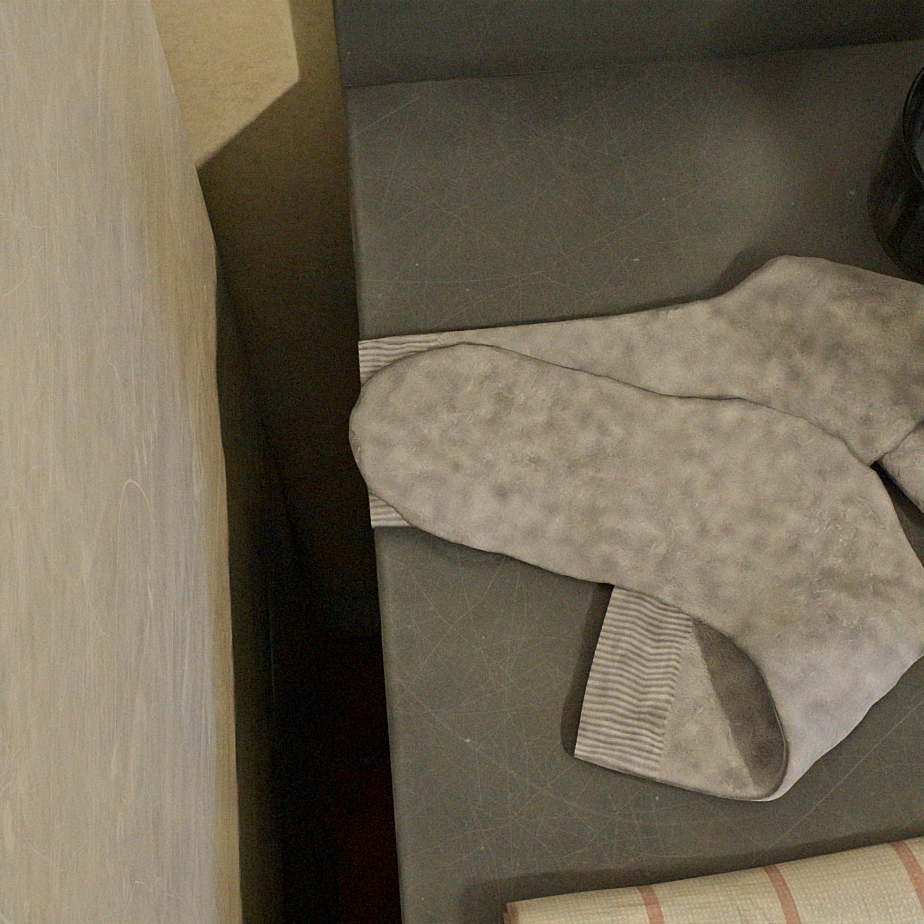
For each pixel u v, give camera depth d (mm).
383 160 673
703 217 664
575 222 664
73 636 364
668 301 652
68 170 403
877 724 595
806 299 633
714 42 677
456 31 654
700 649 598
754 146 675
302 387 1011
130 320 480
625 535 607
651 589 601
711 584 601
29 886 309
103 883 379
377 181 670
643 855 579
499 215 665
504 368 629
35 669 325
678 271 656
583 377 628
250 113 735
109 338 441
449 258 658
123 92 505
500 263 657
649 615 602
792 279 637
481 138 677
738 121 679
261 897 731
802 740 566
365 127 678
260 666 806
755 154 674
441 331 647
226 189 792
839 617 588
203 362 660
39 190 366
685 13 657
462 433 620
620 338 639
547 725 594
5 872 292
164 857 468
